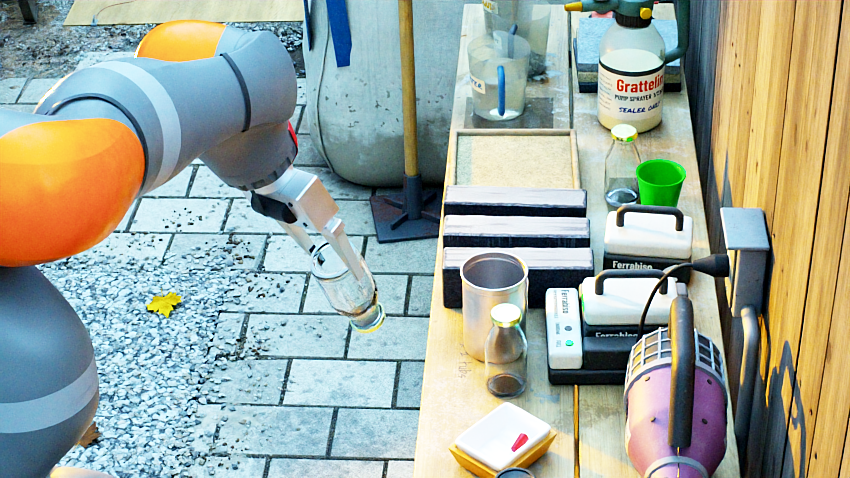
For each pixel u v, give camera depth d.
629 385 2.085
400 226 3.832
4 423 1.376
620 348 2.299
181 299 3.610
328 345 3.470
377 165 3.918
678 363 1.932
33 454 1.399
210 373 3.399
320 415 3.270
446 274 2.469
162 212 3.938
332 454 3.170
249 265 3.735
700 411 1.987
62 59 4.655
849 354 1.577
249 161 1.694
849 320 1.581
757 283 2.165
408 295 3.623
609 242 2.515
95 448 3.185
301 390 3.342
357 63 3.780
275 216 1.777
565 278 2.462
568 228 2.545
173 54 1.623
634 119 2.919
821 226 1.748
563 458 2.206
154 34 1.648
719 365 2.108
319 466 3.141
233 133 1.580
